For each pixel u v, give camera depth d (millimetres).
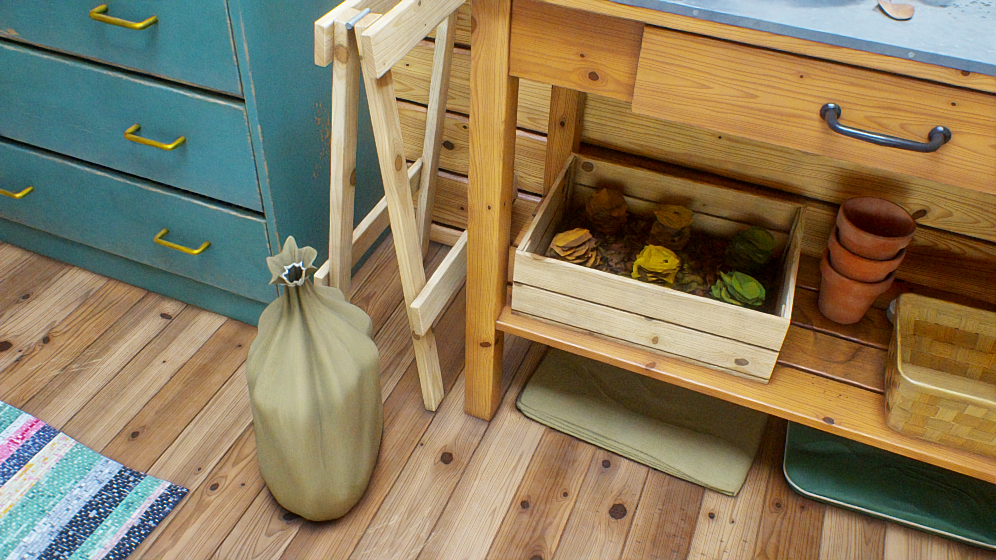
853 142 916
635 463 1423
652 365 1265
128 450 1401
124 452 1398
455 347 1611
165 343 1588
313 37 1361
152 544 1276
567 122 1469
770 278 1378
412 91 1642
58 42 1343
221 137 1334
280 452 1178
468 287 1294
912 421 1157
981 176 886
